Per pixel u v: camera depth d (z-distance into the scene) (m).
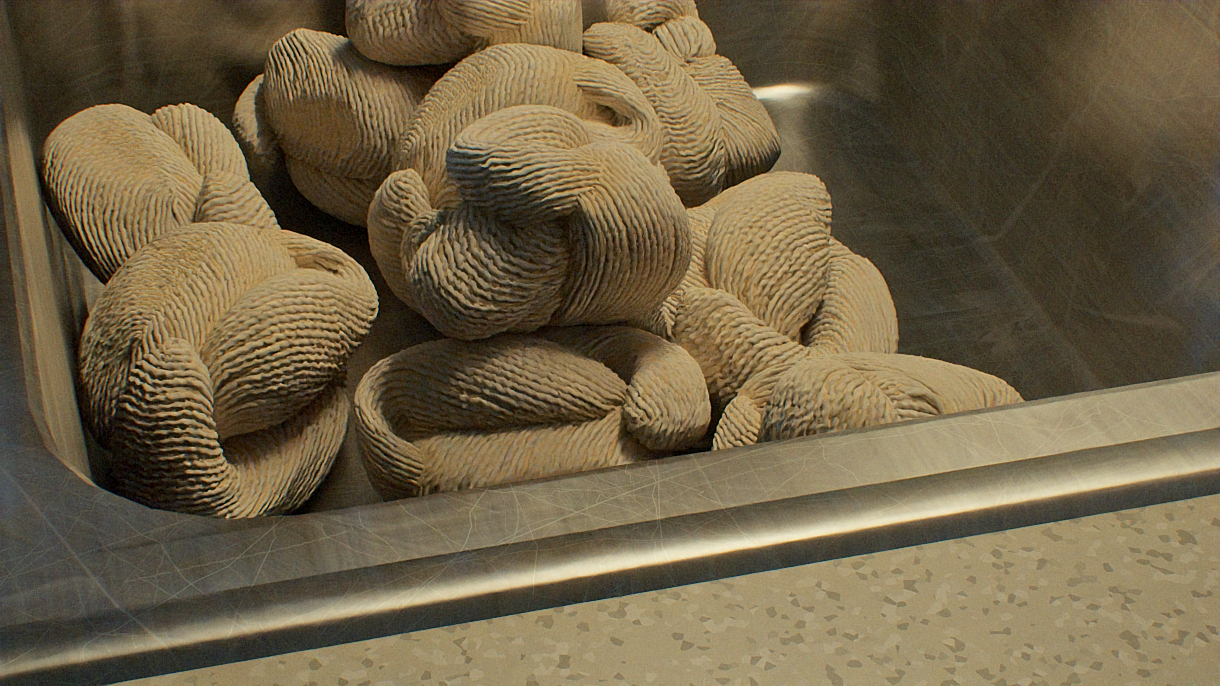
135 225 0.732
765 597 0.426
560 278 0.668
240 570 0.425
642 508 0.444
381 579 0.422
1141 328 0.749
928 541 0.441
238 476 0.679
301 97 0.818
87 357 0.680
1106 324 0.771
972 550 0.439
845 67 0.944
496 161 0.645
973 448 0.463
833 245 0.784
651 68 0.814
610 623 0.419
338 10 0.883
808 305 0.739
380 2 0.793
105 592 0.419
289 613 0.413
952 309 0.818
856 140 0.921
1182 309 0.723
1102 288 0.772
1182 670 0.412
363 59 0.814
